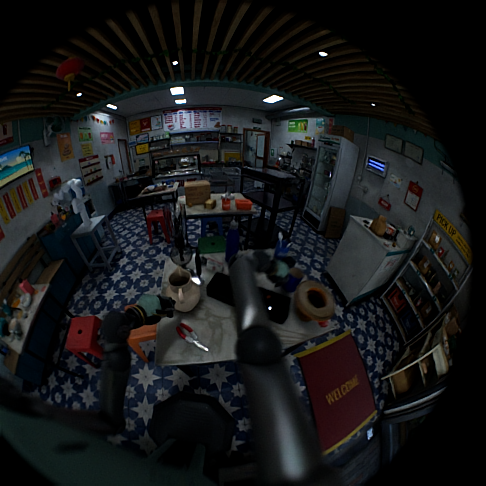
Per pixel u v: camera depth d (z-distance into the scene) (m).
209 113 3.461
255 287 0.366
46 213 1.284
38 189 1.020
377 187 1.207
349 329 1.115
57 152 1.152
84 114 1.173
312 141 2.243
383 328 0.966
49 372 0.752
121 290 1.642
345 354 0.934
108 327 0.262
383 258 0.775
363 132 0.950
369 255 0.955
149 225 2.102
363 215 1.696
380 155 0.869
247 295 0.343
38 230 1.164
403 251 0.757
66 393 0.672
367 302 1.299
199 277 0.723
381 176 1.035
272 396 0.146
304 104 1.418
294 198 3.304
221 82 1.220
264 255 0.466
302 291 0.536
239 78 1.095
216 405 0.693
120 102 1.812
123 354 0.277
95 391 0.792
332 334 1.127
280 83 0.977
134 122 3.286
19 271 0.820
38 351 0.742
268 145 4.330
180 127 3.742
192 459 0.283
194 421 0.589
